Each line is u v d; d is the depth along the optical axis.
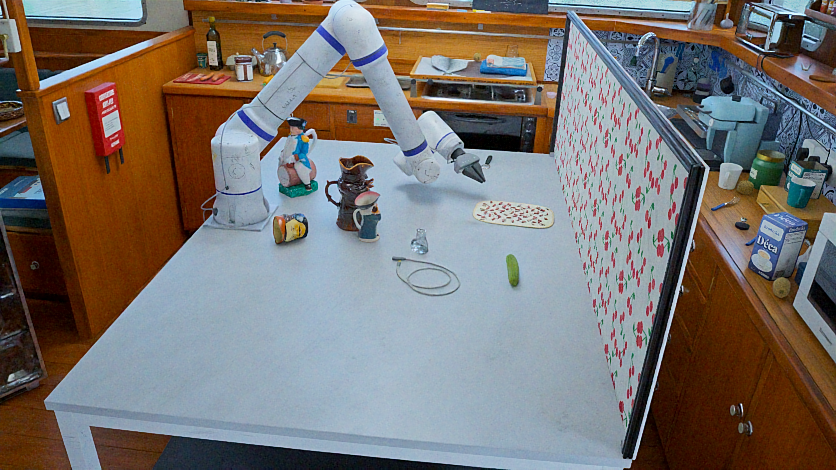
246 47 3.552
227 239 2.148
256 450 1.944
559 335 1.722
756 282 1.626
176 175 3.477
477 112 3.088
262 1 3.400
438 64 3.193
